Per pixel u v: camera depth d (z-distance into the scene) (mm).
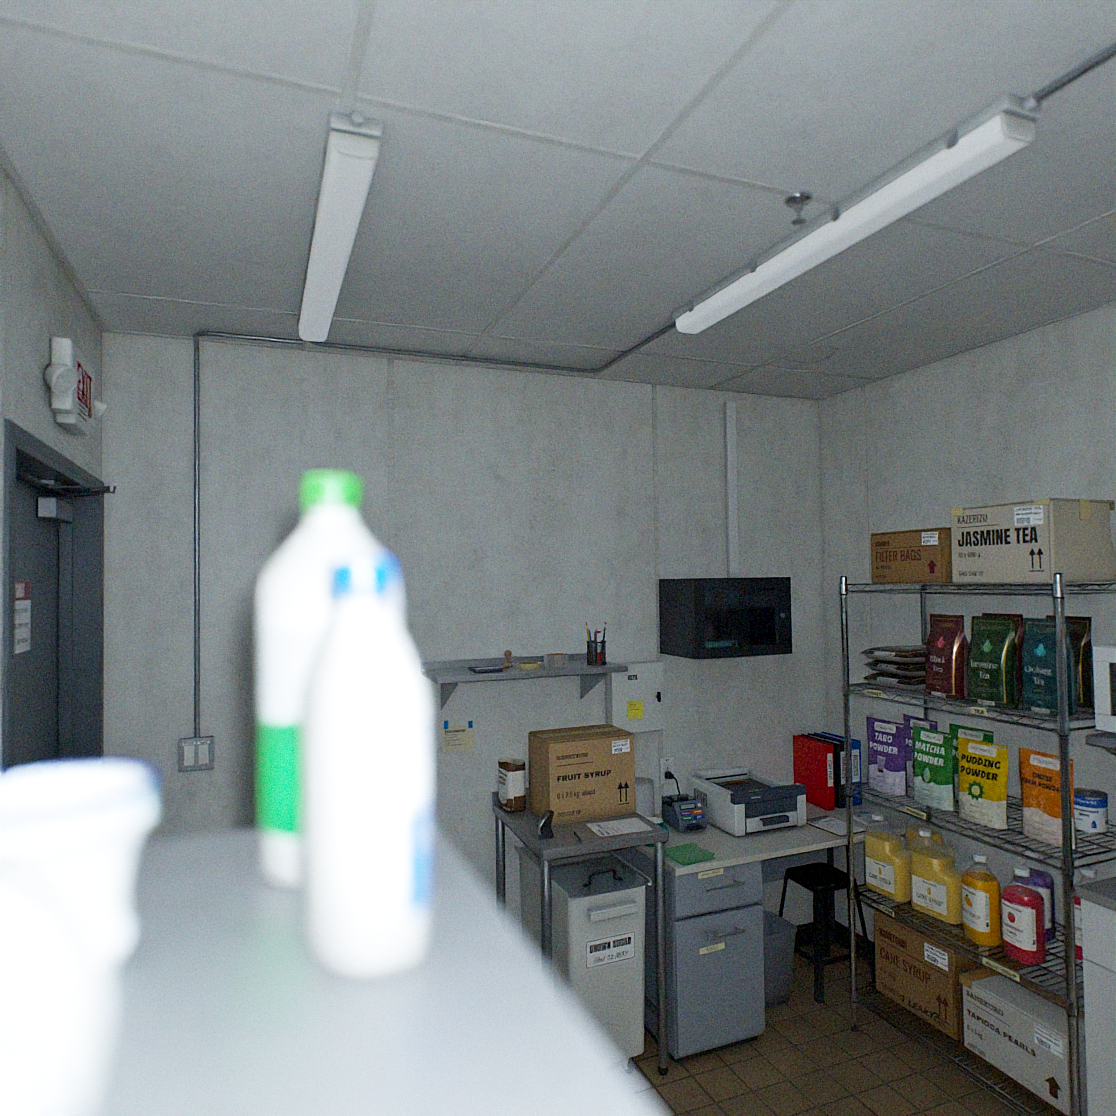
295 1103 258
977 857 2543
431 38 1248
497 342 2839
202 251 2031
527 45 1268
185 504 2722
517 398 3212
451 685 2877
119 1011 315
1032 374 2768
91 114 1436
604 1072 272
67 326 2152
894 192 1658
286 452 2857
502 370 3190
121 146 1542
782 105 1439
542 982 333
